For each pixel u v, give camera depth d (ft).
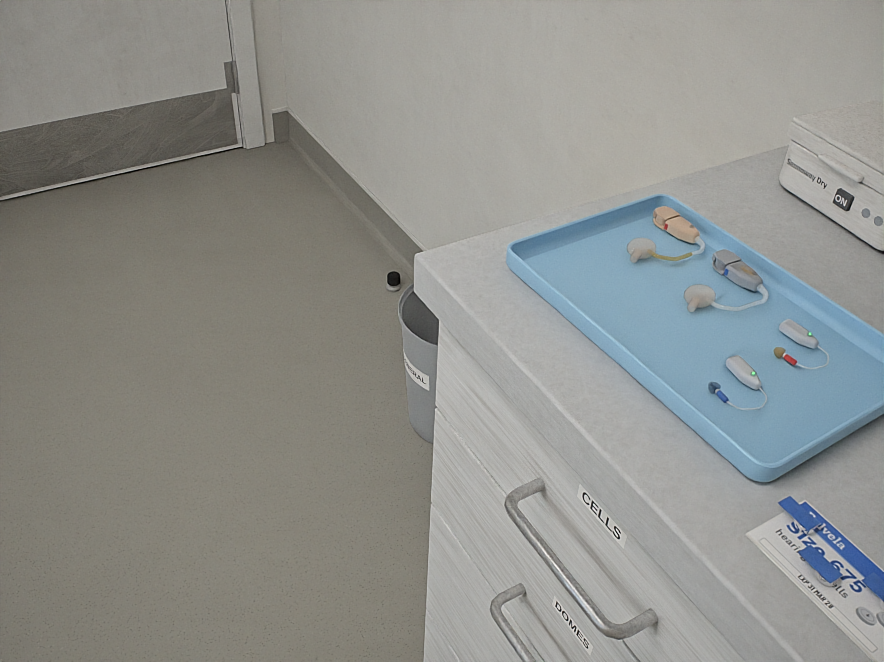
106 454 5.391
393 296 6.811
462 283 2.017
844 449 1.641
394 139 6.627
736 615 1.393
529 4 4.577
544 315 1.934
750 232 2.251
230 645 4.405
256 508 5.110
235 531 4.972
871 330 1.853
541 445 1.995
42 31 7.023
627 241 2.172
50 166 7.729
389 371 6.115
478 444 2.318
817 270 2.123
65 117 7.544
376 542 4.954
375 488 5.269
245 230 7.476
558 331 1.891
